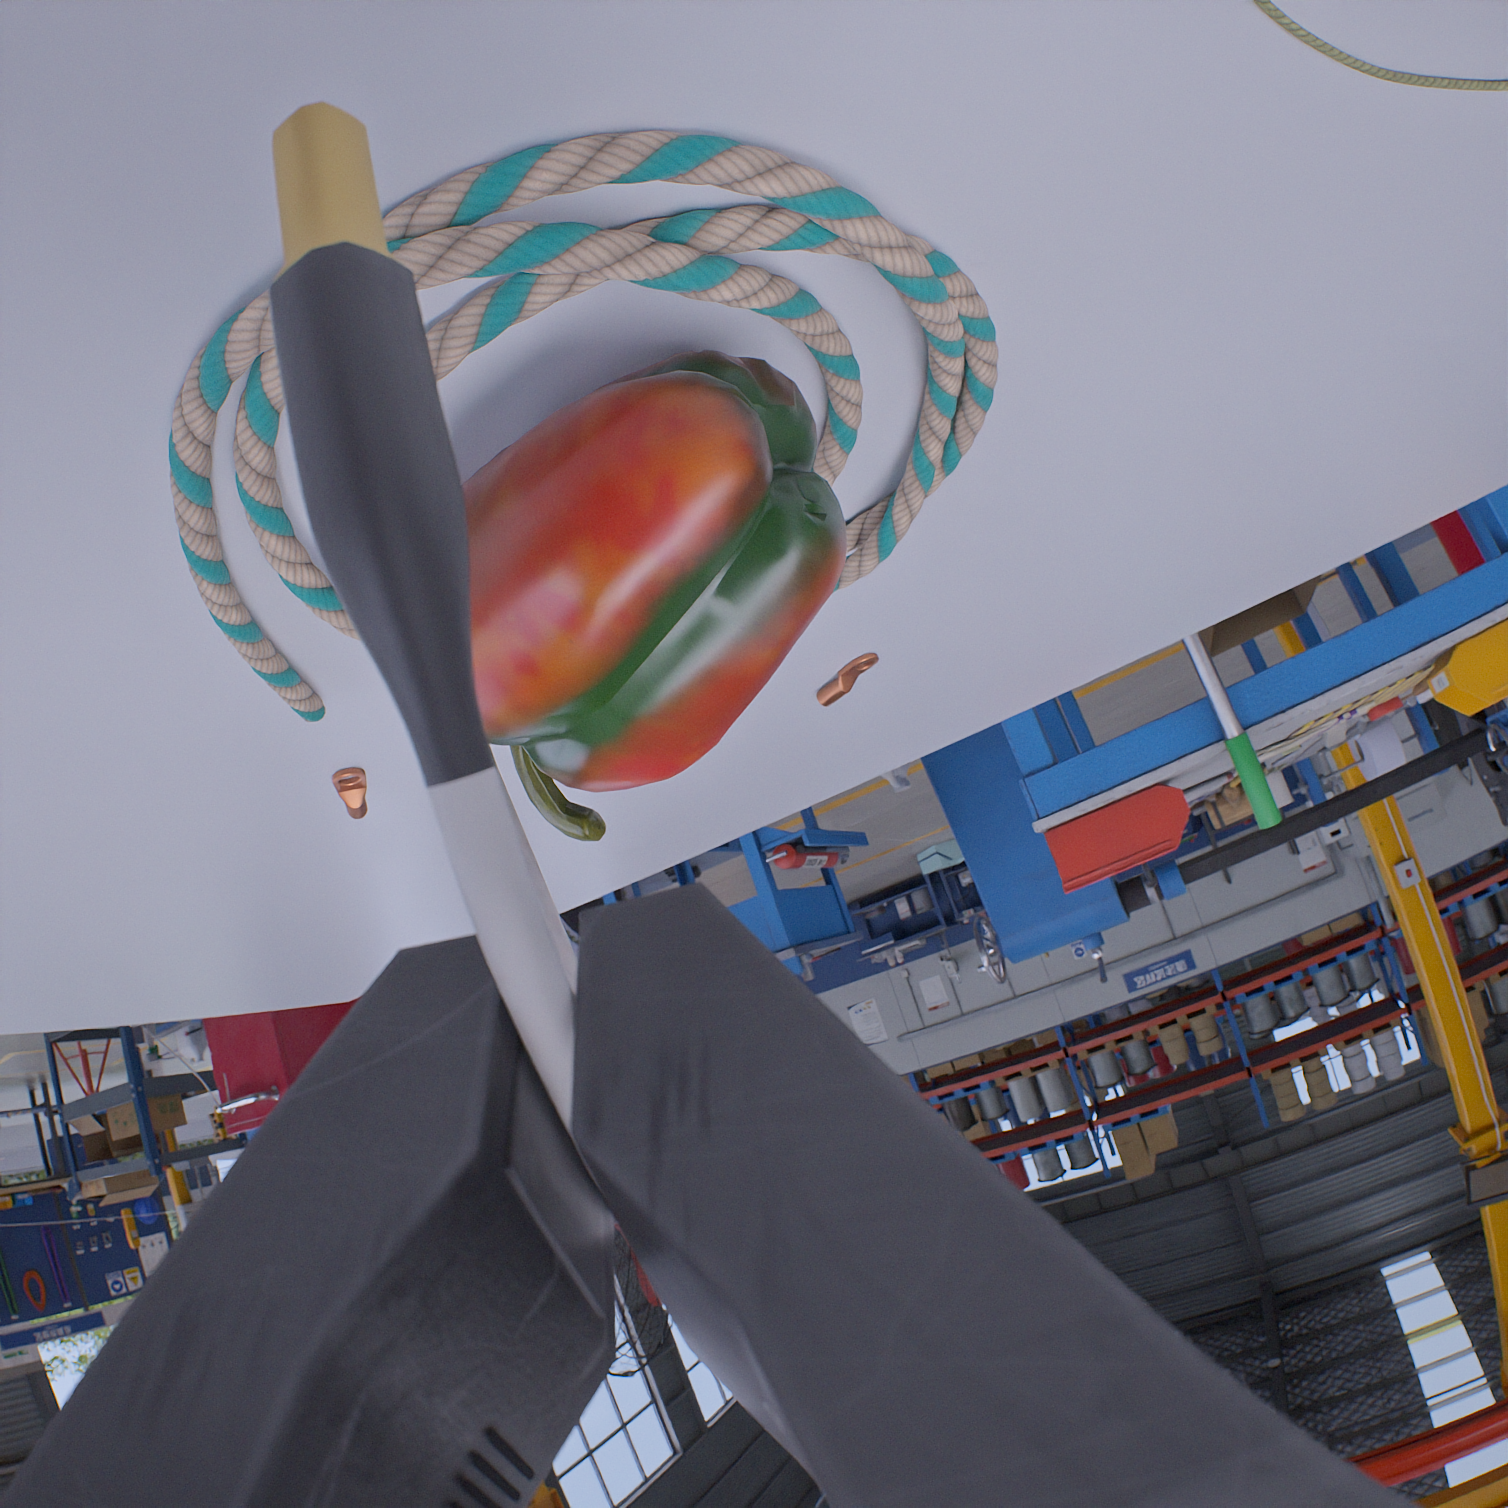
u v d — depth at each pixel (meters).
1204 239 0.169
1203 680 0.829
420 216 0.108
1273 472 0.314
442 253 0.108
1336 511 0.385
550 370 0.158
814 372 0.185
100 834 0.274
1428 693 1.083
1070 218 0.156
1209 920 9.522
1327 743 1.250
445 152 0.106
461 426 0.164
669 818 0.532
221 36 0.074
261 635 0.197
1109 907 2.255
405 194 0.110
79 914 0.341
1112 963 9.974
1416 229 0.175
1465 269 0.196
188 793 0.272
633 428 0.126
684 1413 15.594
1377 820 3.007
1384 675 0.765
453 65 0.093
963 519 0.277
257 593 0.188
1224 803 1.682
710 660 0.150
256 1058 2.096
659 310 0.153
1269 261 0.181
